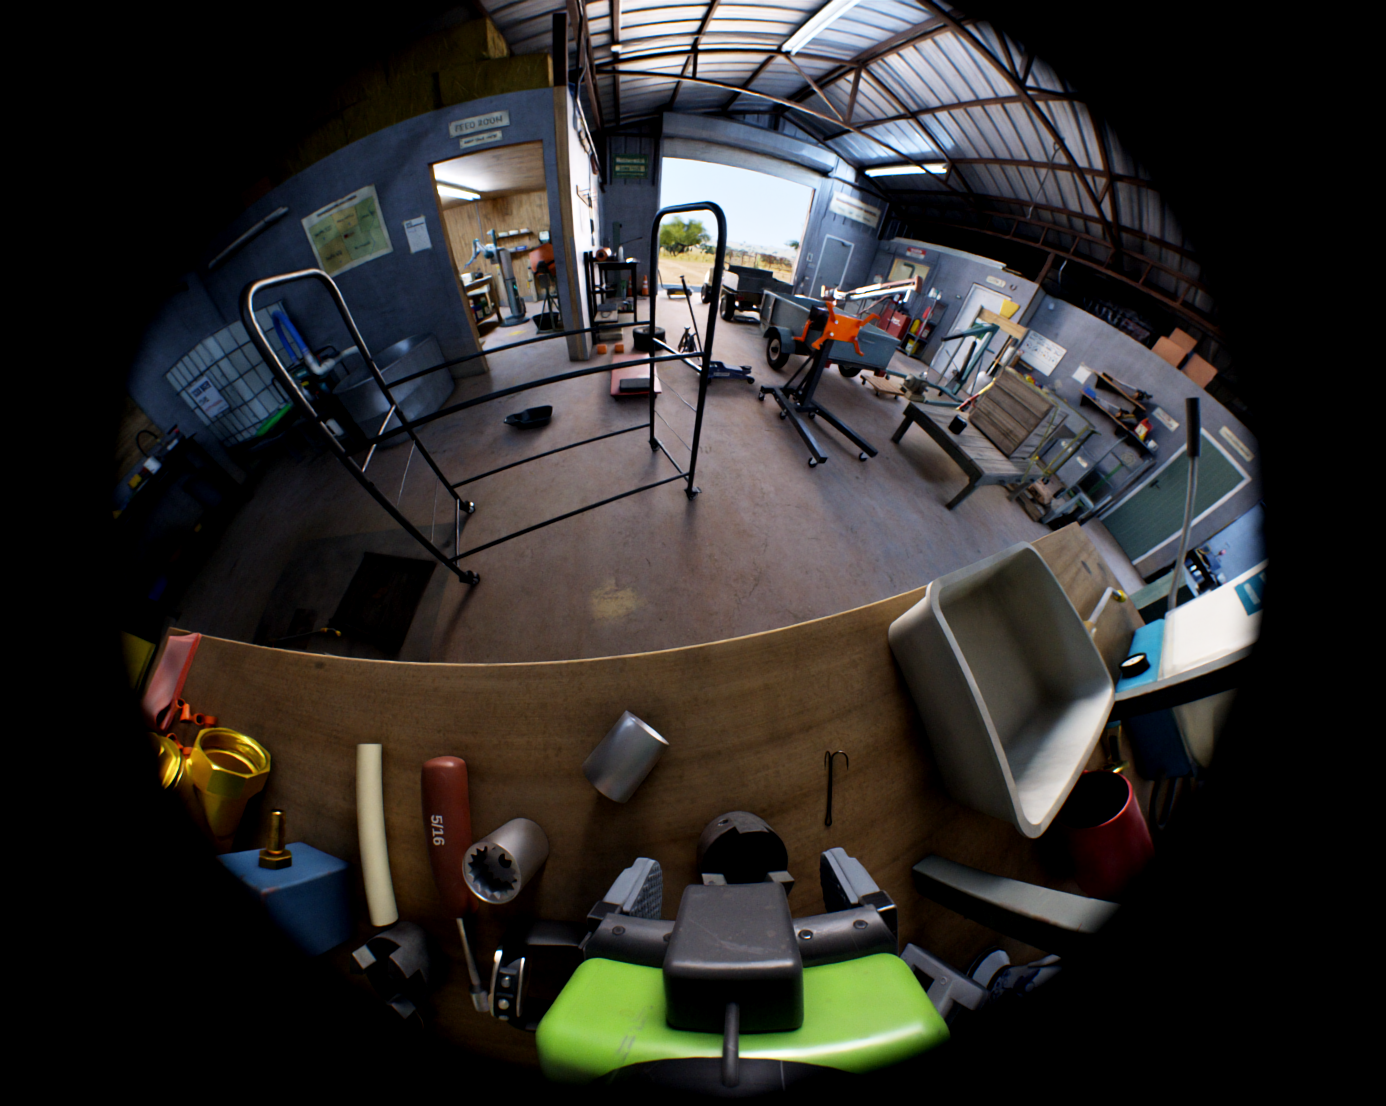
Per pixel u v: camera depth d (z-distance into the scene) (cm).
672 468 165.4
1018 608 20.9
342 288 125.2
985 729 10.2
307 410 34.2
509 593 109.2
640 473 160.8
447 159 91.5
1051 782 7.4
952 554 140.4
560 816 12.3
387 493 137.4
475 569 114.0
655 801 13.6
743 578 123.4
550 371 247.8
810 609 115.5
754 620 111.4
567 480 153.5
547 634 100.7
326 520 118.2
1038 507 169.4
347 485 138.8
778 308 267.4
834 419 196.4
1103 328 142.4
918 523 154.6
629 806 13.2
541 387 225.1
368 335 169.4
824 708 17.7
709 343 83.6
